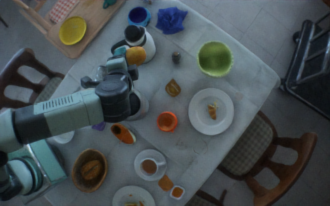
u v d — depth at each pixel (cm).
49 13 131.5
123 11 107.3
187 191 96.3
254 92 99.3
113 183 98.5
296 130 167.8
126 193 96.2
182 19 102.5
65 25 106.0
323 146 164.2
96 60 105.2
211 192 167.0
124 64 55.8
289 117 169.4
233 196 165.4
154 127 100.3
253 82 99.8
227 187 166.6
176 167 97.8
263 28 178.7
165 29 102.8
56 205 98.6
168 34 103.4
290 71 144.5
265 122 124.5
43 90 134.2
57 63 186.0
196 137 98.7
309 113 168.4
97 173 94.6
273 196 89.4
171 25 102.0
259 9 180.7
